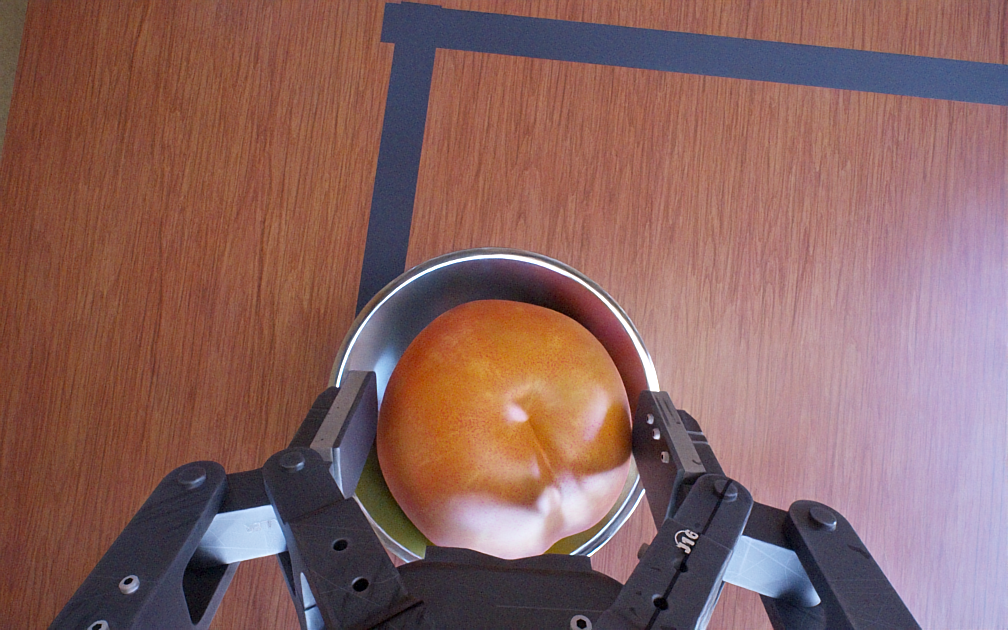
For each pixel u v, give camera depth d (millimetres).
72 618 81
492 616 87
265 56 501
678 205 486
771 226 483
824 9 495
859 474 468
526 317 156
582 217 487
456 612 87
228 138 497
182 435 480
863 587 96
